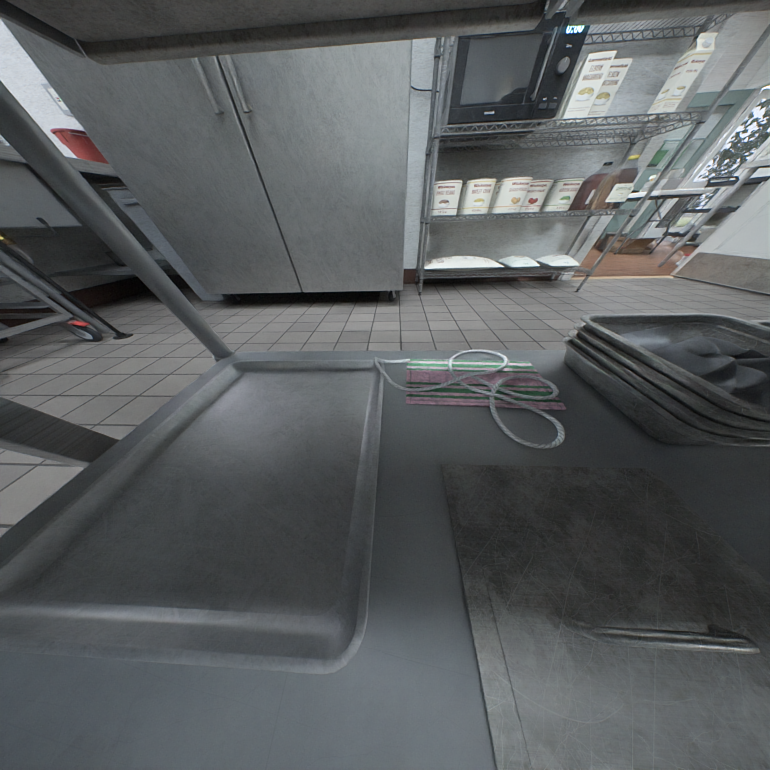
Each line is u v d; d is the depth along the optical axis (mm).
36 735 142
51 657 168
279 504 241
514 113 978
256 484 260
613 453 295
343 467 274
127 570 198
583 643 162
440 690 151
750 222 1499
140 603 181
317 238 1150
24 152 253
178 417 338
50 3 176
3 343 1188
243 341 1116
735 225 1557
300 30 208
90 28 199
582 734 134
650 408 287
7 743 140
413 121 1228
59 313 1035
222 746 137
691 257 1785
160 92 785
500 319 1246
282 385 417
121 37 210
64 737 141
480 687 152
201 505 242
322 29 207
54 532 215
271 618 171
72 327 1077
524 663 156
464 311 1369
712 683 147
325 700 149
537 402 373
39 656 169
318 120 825
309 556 202
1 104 229
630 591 184
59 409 733
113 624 168
